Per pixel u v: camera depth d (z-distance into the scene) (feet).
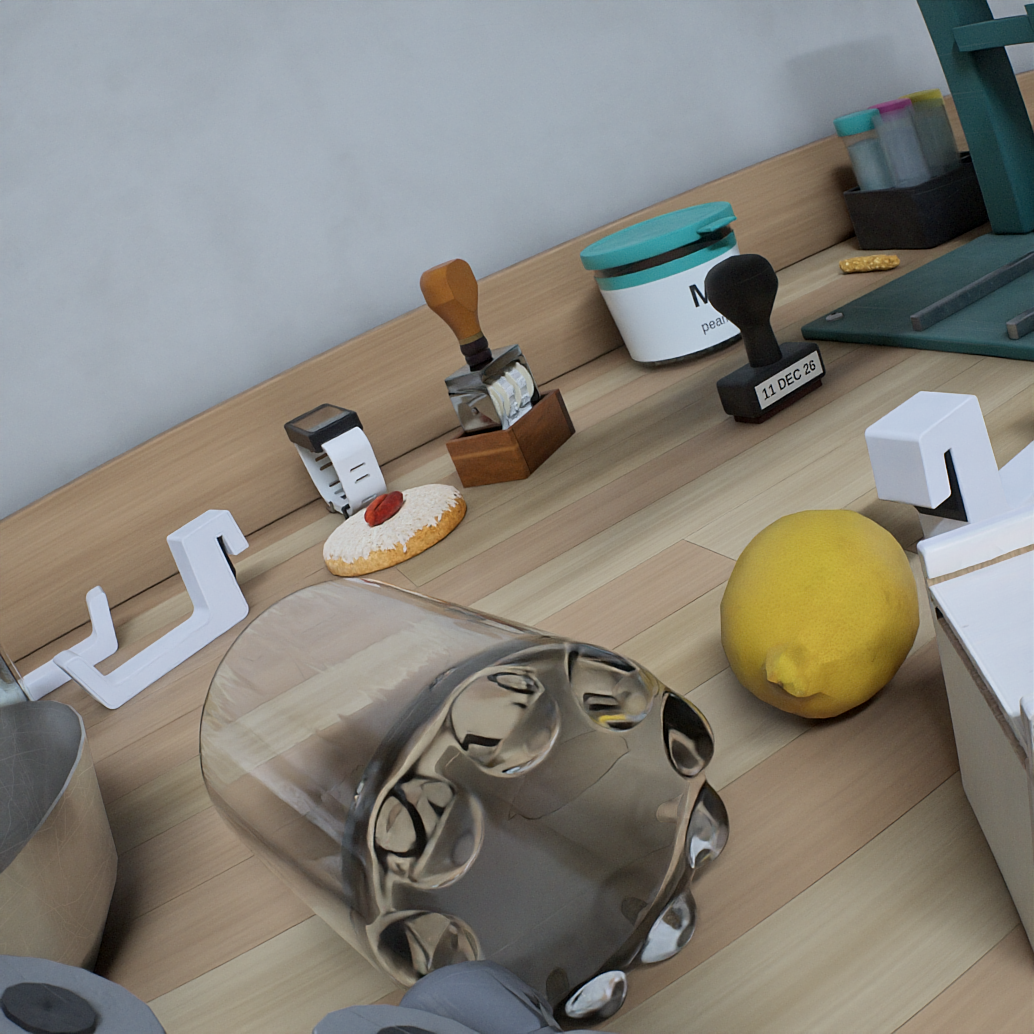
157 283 1.866
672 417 1.629
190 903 0.886
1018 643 0.493
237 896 0.872
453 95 2.008
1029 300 1.420
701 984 0.596
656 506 1.323
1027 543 0.556
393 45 1.933
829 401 1.427
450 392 1.651
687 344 1.839
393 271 2.046
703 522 1.223
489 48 2.012
